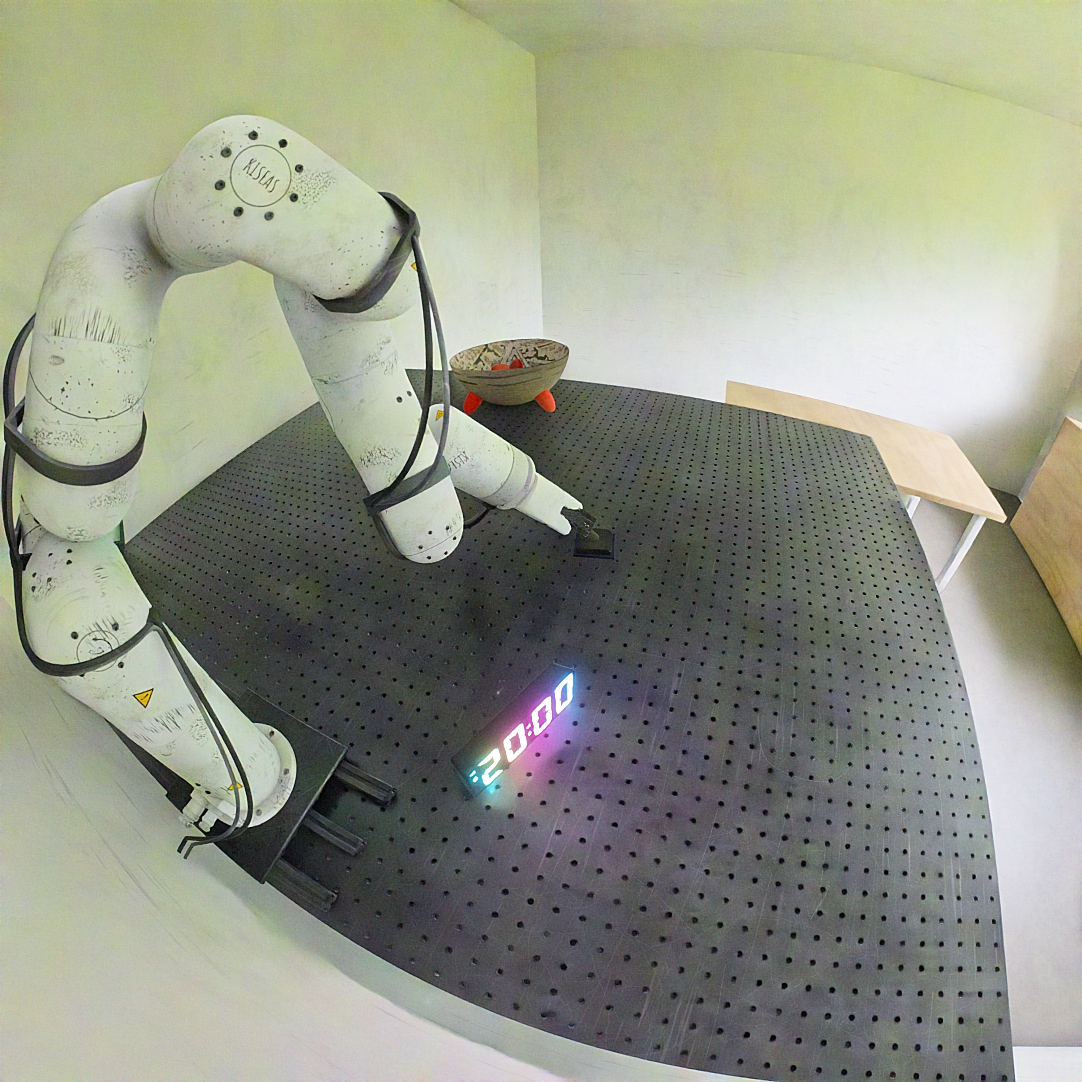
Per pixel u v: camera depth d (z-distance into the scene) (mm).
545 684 459
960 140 1332
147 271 180
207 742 294
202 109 626
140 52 422
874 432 1629
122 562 246
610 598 631
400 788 423
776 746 446
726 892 331
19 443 142
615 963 289
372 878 345
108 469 185
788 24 1134
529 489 543
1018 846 820
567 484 851
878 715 457
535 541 727
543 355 1191
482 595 639
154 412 866
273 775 377
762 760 435
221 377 1042
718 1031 235
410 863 361
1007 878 759
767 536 726
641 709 497
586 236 2634
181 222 149
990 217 1513
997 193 1405
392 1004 254
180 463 983
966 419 2334
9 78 256
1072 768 945
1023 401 2039
